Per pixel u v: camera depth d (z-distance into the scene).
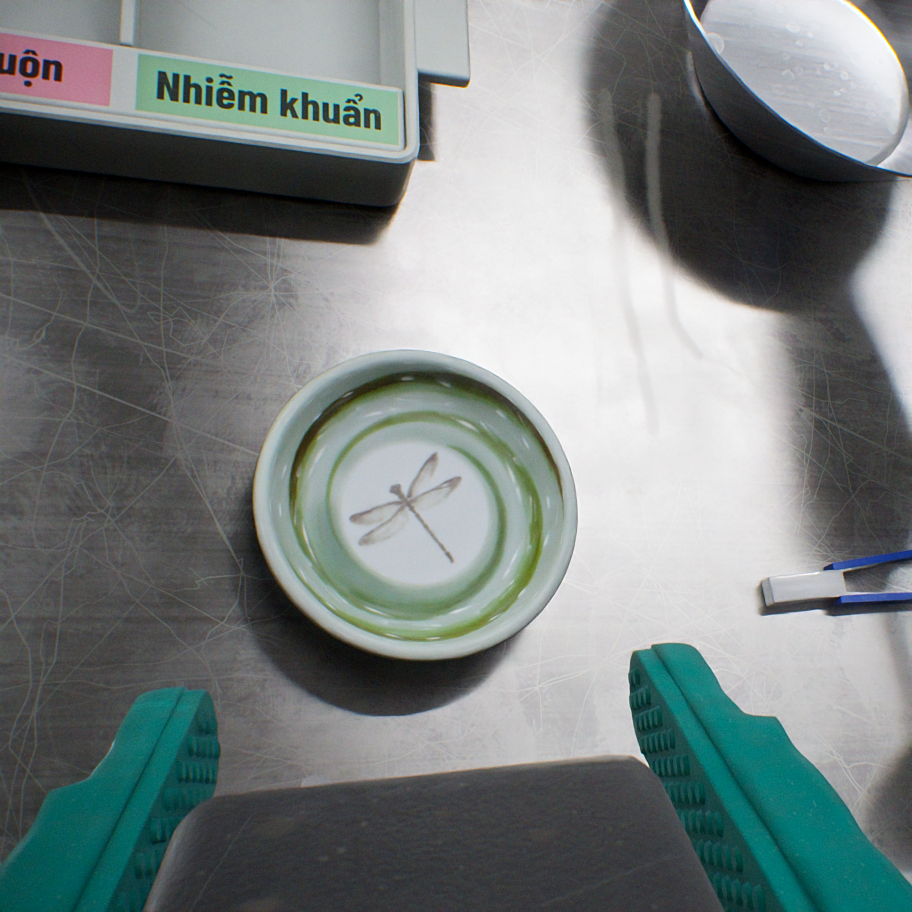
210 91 0.346
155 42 0.371
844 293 0.440
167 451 0.337
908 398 0.434
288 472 0.332
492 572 0.349
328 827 0.068
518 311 0.390
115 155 0.344
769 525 0.398
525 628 0.357
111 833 0.134
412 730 0.337
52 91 0.329
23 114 0.323
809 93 0.459
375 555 0.340
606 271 0.407
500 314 0.388
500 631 0.330
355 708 0.333
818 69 0.465
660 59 0.444
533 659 0.355
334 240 0.376
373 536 0.341
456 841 0.066
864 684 0.391
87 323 0.341
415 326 0.376
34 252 0.342
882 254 0.452
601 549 0.374
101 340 0.341
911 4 0.474
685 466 0.394
